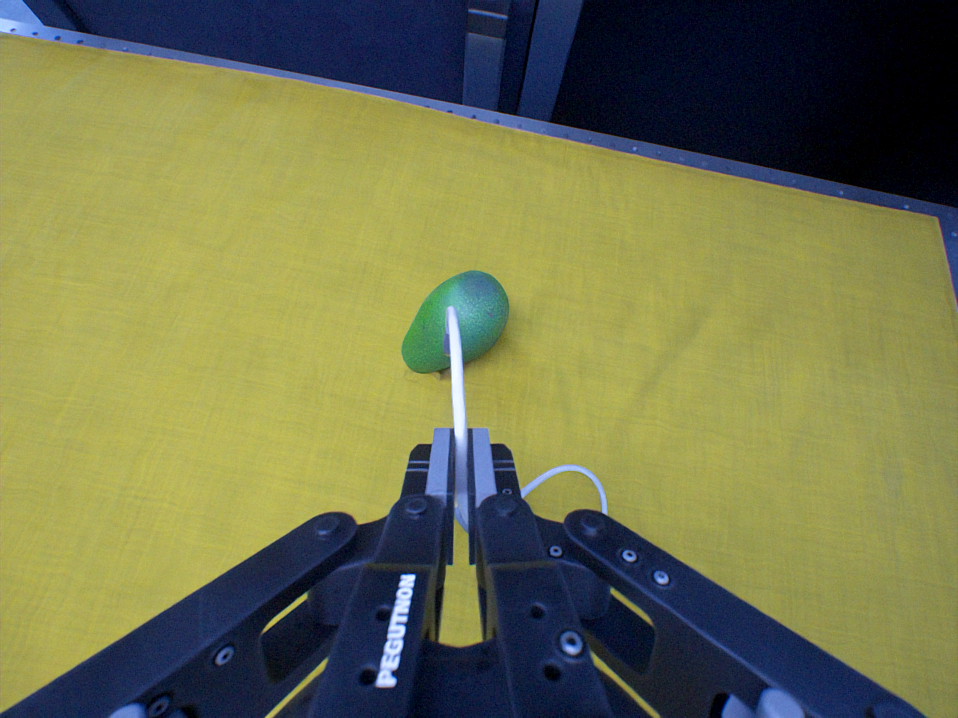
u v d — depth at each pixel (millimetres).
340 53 513
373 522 95
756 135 1196
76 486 302
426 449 126
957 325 396
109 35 541
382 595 65
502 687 57
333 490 314
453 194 402
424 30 469
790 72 1018
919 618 314
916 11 857
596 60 1074
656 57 1041
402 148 415
